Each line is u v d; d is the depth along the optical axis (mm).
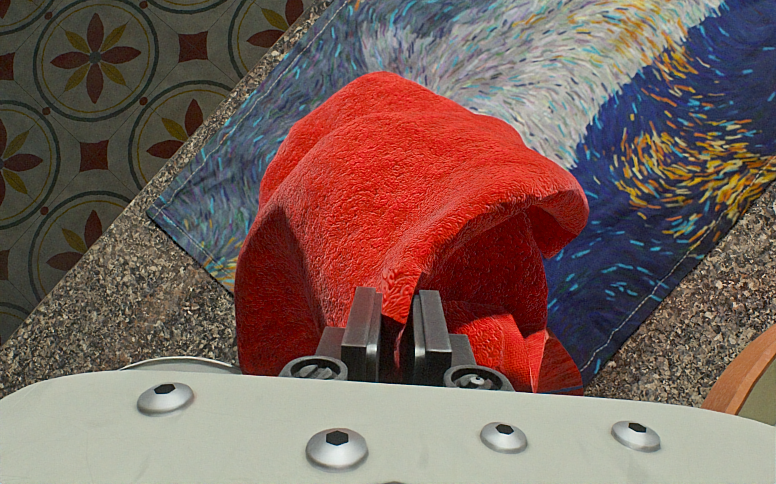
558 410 55
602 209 296
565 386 248
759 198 289
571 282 293
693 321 285
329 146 199
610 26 308
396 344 122
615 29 307
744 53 298
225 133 324
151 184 326
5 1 1405
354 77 320
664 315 287
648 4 307
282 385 58
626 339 286
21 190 1335
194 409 53
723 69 298
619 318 288
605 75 304
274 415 52
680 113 298
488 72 312
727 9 302
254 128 322
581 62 307
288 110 321
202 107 1311
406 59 318
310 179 196
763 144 291
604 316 289
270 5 1326
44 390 56
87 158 1327
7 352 322
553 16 312
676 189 293
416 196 173
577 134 302
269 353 267
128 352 314
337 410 53
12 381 320
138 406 52
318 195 190
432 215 157
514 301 190
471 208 139
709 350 282
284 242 217
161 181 325
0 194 1339
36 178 1334
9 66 1381
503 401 56
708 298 285
